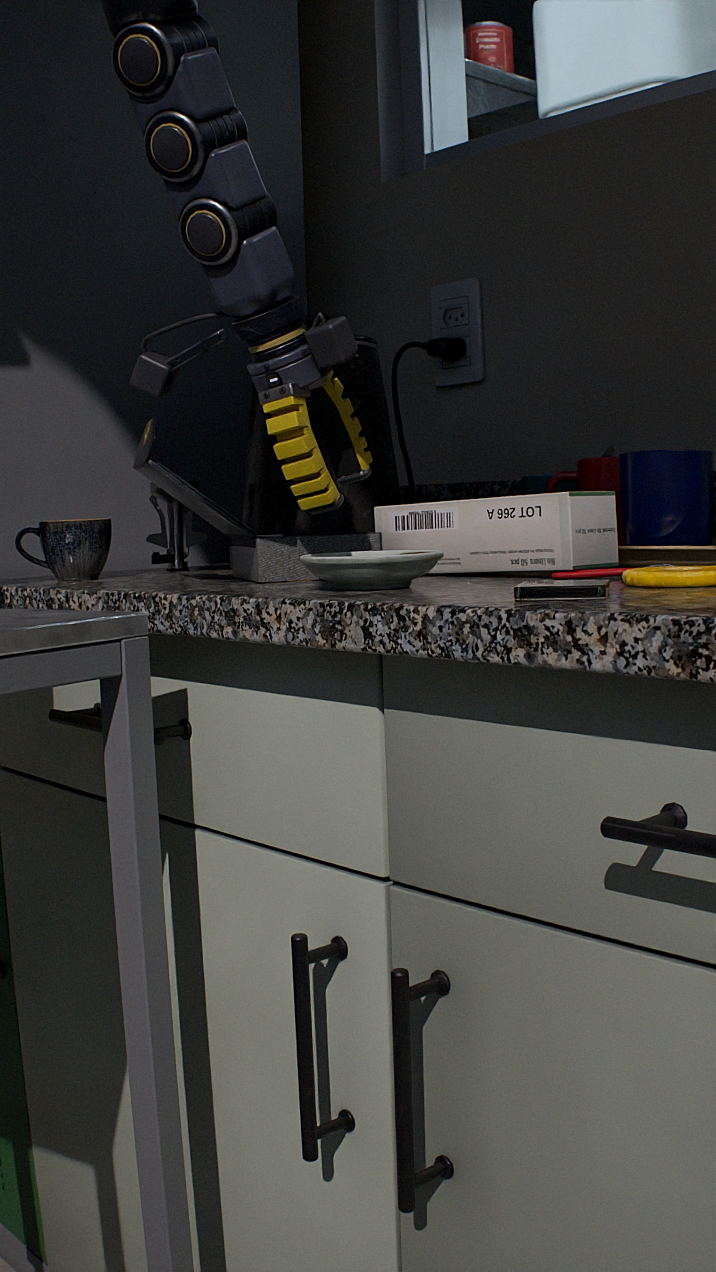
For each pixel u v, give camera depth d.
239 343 1.431
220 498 1.421
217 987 0.944
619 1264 0.666
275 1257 0.921
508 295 1.359
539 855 0.693
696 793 0.613
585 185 1.267
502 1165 0.730
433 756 0.750
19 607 1.055
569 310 1.298
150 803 0.872
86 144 1.287
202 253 0.763
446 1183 0.769
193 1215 1.006
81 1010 1.117
